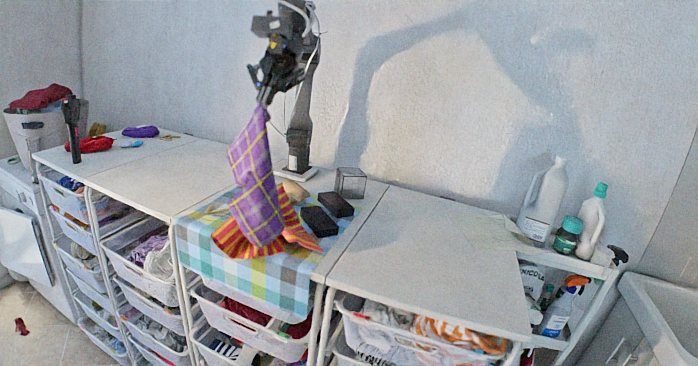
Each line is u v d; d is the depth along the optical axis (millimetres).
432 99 1165
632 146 950
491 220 1024
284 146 1439
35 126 1233
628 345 943
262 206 609
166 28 1459
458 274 727
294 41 636
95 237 993
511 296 665
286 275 690
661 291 995
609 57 895
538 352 1329
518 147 1109
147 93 1634
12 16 1263
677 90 829
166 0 1408
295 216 819
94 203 944
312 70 1028
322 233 798
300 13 616
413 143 1243
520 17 965
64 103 884
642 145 934
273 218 622
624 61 878
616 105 933
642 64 856
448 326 622
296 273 681
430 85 1151
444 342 617
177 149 1255
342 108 1294
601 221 876
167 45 1489
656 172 938
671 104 852
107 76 1717
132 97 1687
